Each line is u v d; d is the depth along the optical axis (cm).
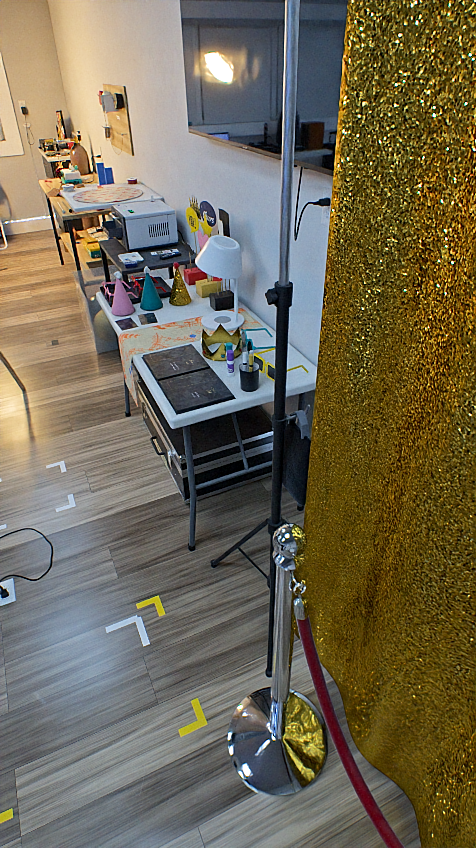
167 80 255.1
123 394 309.2
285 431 149.7
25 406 300.2
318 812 136.5
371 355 94.6
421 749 119.4
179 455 216.8
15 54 508.7
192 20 191.5
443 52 62.9
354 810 136.7
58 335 376.2
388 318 87.7
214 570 202.9
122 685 165.8
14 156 557.0
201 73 196.9
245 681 166.5
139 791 141.2
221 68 180.5
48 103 543.8
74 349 357.7
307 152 146.2
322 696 101.4
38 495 239.0
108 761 147.5
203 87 198.6
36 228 605.5
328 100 131.1
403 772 131.0
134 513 228.8
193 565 205.0
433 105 66.7
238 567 203.9
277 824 134.5
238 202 217.2
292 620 109.6
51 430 280.5
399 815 135.5
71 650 176.0
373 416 100.3
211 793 140.6
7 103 526.7
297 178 170.0
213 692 163.7
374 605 116.3
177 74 241.0
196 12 186.6
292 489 152.0
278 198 185.2
